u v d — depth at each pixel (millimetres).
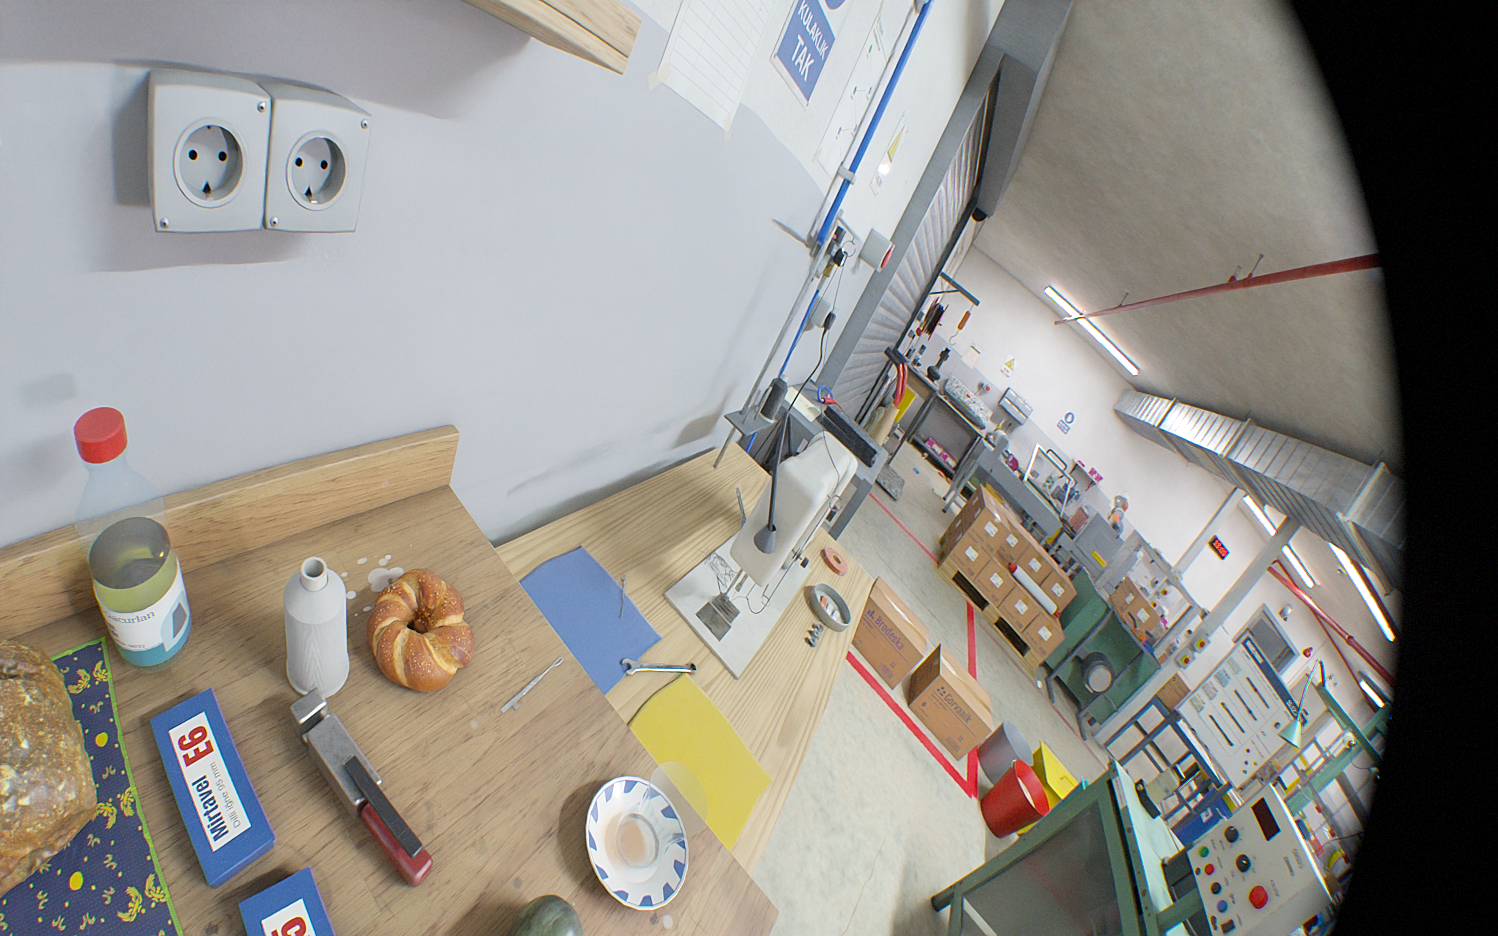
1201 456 3028
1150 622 2874
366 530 515
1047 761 2019
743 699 765
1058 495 5690
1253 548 3976
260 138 234
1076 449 5611
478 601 522
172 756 273
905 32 867
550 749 443
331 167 292
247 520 409
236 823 271
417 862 311
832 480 811
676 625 817
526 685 479
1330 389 1201
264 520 426
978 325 6231
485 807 381
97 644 297
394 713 399
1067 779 1991
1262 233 1116
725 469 1307
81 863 208
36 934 168
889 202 1512
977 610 3676
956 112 1512
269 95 235
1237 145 956
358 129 277
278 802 308
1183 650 2590
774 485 705
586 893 366
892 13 779
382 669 406
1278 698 1954
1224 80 822
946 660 2284
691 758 646
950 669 2239
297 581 330
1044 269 4354
